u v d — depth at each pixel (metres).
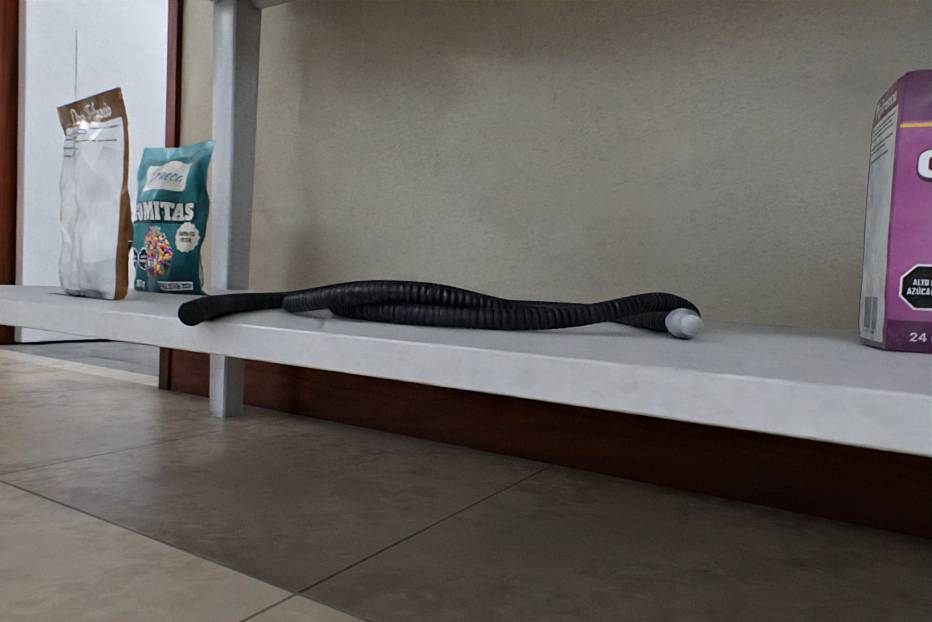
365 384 1.020
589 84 0.835
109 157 0.555
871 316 0.391
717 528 0.653
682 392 0.232
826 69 0.701
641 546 0.597
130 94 2.078
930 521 0.653
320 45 1.070
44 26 1.865
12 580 0.483
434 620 0.450
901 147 0.360
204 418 1.038
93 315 0.420
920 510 0.657
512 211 0.893
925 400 0.196
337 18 1.050
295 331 0.329
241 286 1.058
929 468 0.653
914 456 0.659
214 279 1.051
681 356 0.280
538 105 0.872
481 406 0.913
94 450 0.831
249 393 1.154
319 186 1.074
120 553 0.535
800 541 0.629
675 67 0.781
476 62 0.920
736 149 0.747
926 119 0.355
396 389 0.989
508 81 0.895
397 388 0.988
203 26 1.217
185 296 0.692
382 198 1.008
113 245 0.547
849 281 0.691
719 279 0.757
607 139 0.824
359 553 0.554
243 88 1.035
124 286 0.548
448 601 0.478
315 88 1.076
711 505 0.723
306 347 0.325
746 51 0.741
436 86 0.955
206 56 1.214
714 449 0.755
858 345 0.402
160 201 0.739
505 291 0.900
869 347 0.389
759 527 0.661
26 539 0.555
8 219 1.858
